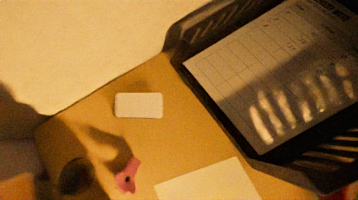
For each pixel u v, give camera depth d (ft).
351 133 0.465
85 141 0.699
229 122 0.594
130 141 0.661
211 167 0.577
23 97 0.487
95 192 0.640
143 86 0.707
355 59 0.560
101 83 0.716
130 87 0.718
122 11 0.372
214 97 0.621
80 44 0.401
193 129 0.624
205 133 0.613
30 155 0.805
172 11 0.482
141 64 0.760
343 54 0.571
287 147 0.541
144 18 0.441
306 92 0.565
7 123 0.591
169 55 0.718
